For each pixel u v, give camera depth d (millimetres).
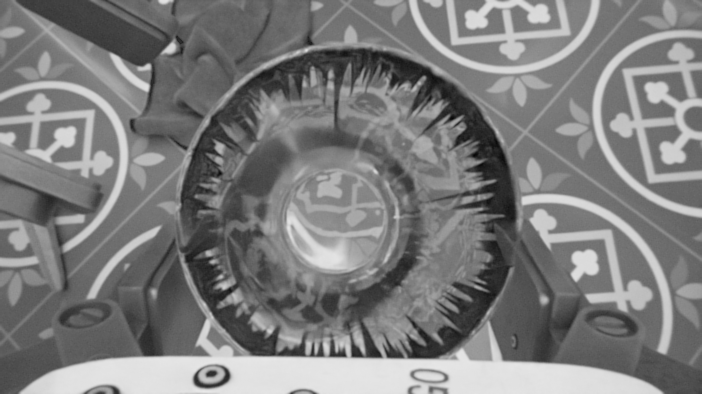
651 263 515
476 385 83
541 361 124
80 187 143
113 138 585
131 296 118
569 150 553
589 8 600
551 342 118
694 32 585
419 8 612
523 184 545
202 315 157
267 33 602
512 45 592
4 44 629
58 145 587
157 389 81
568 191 540
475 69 586
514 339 135
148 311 120
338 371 86
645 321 500
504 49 591
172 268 130
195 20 602
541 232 529
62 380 84
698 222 524
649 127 555
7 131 595
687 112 558
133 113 593
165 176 569
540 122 564
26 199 144
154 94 596
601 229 527
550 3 605
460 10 609
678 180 537
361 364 88
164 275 124
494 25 601
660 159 545
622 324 113
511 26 599
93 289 537
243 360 89
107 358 99
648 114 560
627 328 113
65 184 141
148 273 122
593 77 575
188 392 80
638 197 534
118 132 587
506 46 592
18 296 539
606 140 554
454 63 589
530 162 551
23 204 144
